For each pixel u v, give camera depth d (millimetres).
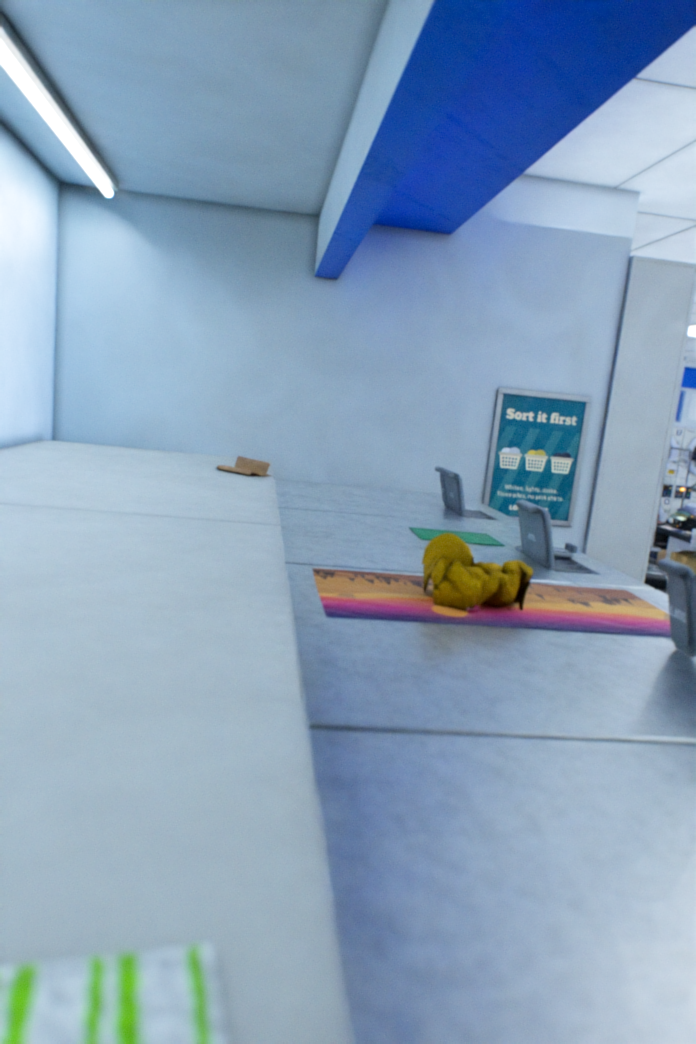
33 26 1590
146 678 657
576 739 819
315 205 2818
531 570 1314
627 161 2781
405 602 1303
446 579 1287
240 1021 309
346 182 1903
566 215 3101
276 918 372
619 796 690
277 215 2969
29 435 2727
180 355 3027
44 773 484
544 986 448
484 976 451
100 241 2911
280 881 400
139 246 2931
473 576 1288
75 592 896
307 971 339
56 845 412
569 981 454
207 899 380
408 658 1013
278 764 527
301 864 417
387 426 3180
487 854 577
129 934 351
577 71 1545
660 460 3322
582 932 499
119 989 314
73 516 1380
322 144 2140
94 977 319
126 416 3047
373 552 1723
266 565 1141
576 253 3135
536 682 970
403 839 586
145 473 2148
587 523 3370
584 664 1064
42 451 2464
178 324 3003
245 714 604
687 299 3199
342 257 2576
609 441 3278
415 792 660
